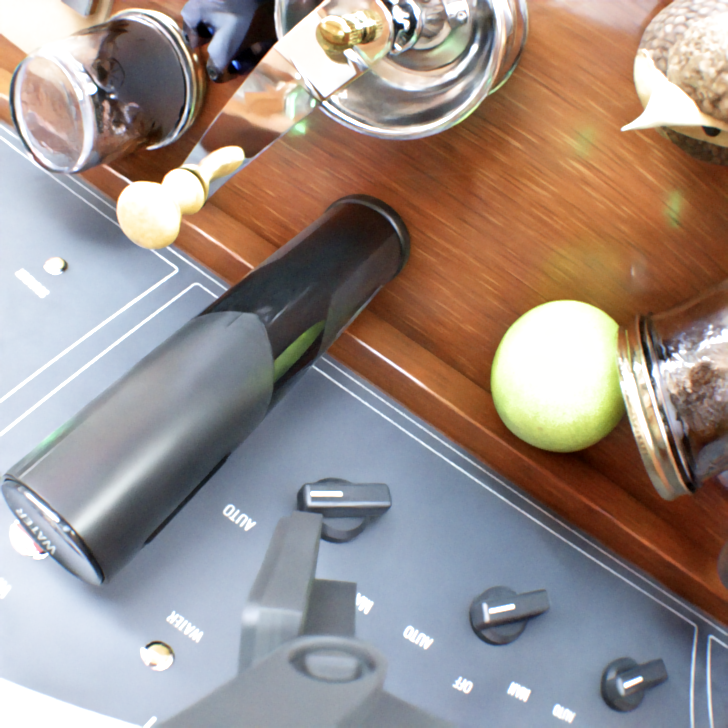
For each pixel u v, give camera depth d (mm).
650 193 233
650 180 230
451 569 267
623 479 312
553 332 244
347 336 334
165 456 184
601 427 237
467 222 292
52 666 184
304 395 314
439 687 221
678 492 203
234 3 231
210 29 297
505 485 311
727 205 211
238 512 258
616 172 238
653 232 240
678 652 254
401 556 265
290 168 332
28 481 161
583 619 261
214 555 241
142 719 180
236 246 353
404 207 307
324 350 261
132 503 172
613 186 242
